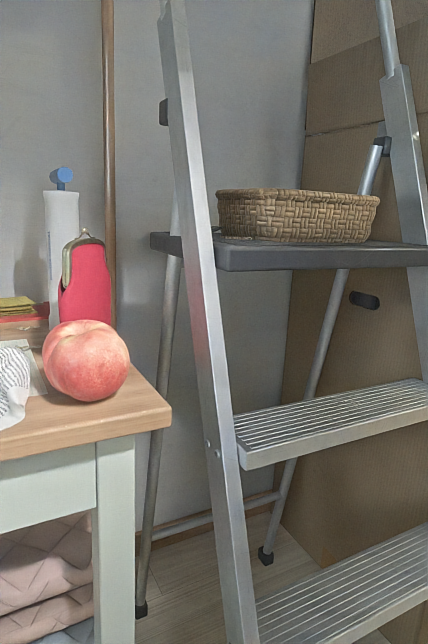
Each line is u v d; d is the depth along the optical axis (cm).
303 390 115.2
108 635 50.9
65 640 62.4
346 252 56.3
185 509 120.9
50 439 38.6
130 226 94.4
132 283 97.7
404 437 87.4
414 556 62.2
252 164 104.8
